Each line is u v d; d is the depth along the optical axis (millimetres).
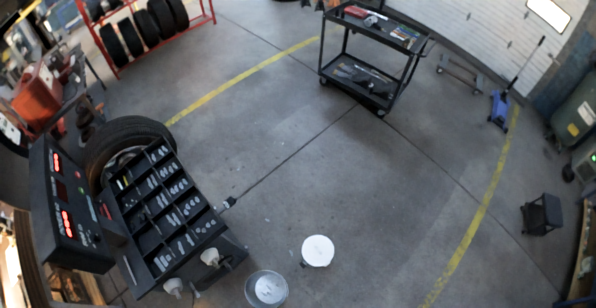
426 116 2421
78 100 1392
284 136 2229
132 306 1361
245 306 1476
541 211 1719
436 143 2240
